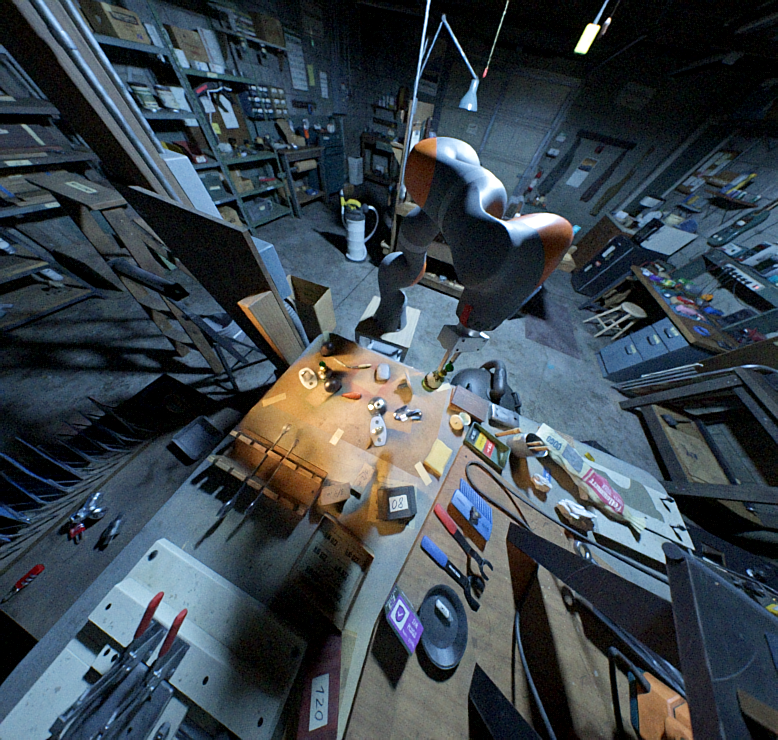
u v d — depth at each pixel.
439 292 2.649
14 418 1.181
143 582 0.370
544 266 0.264
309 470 0.503
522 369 2.051
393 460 0.574
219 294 0.699
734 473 1.466
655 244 2.462
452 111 3.863
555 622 0.421
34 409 1.221
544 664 0.386
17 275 1.364
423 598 0.400
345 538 0.457
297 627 0.378
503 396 1.101
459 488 0.542
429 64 3.563
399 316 1.061
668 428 1.597
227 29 1.900
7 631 0.785
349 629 0.386
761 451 1.402
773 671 0.196
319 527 0.464
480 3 2.827
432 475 0.567
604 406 1.928
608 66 2.943
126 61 1.602
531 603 0.433
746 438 1.480
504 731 0.293
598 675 0.388
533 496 0.575
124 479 0.542
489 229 0.262
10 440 1.120
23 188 1.392
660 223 2.438
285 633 0.361
